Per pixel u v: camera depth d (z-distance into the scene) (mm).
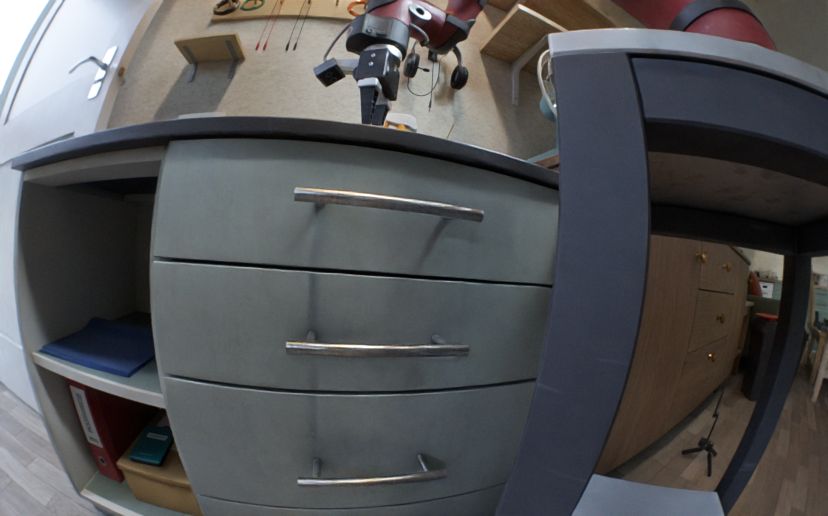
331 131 242
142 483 265
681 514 148
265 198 240
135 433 375
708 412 750
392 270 279
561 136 96
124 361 278
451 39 419
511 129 784
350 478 250
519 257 317
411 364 294
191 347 230
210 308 234
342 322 271
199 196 220
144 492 265
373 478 255
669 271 435
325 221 257
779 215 121
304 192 209
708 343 589
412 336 291
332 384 273
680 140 76
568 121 93
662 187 207
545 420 101
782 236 132
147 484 269
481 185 295
